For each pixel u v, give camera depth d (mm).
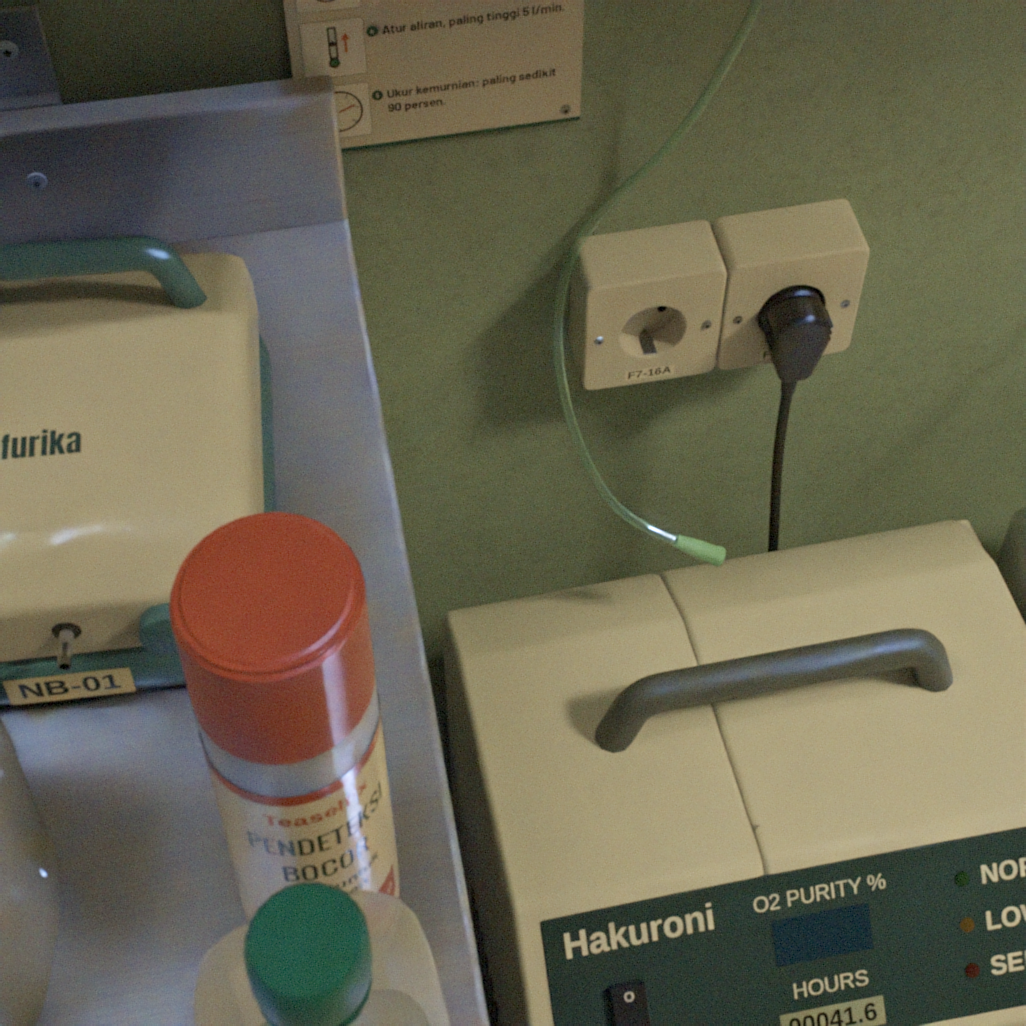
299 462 796
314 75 852
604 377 1003
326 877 575
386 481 788
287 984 440
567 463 1120
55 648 681
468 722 1016
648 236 971
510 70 871
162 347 705
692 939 953
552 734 1001
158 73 840
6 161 829
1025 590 1137
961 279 1057
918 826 964
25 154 828
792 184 971
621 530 1185
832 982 970
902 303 1063
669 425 1110
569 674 1026
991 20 912
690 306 971
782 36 893
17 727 712
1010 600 1056
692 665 1029
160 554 661
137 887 667
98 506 664
